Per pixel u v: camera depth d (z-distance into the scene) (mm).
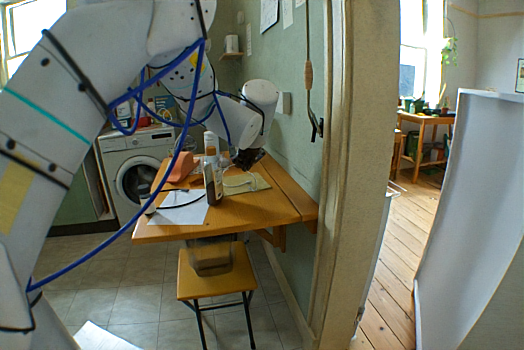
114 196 1806
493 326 436
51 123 157
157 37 218
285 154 1089
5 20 1618
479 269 547
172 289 1388
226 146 2501
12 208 141
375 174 632
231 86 2302
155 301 1290
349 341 955
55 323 246
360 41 495
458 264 705
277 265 1436
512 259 379
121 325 1107
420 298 1042
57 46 151
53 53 151
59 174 177
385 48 513
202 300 1315
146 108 394
